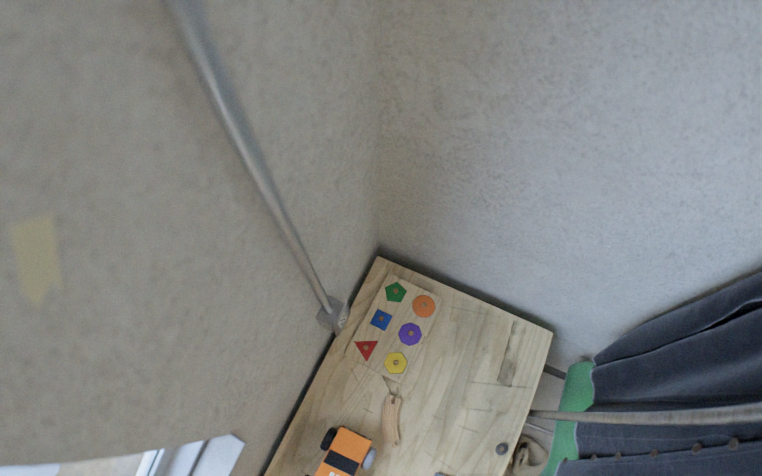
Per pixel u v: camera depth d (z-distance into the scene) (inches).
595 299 26.84
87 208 5.24
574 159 15.86
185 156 7.54
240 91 8.25
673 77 8.28
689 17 5.64
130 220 6.61
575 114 13.37
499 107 15.68
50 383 5.16
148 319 8.46
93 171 5.04
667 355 16.82
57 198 4.41
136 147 5.89
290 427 30.63
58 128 3.82
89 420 6.68
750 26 3.70
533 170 18.41
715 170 9.96
